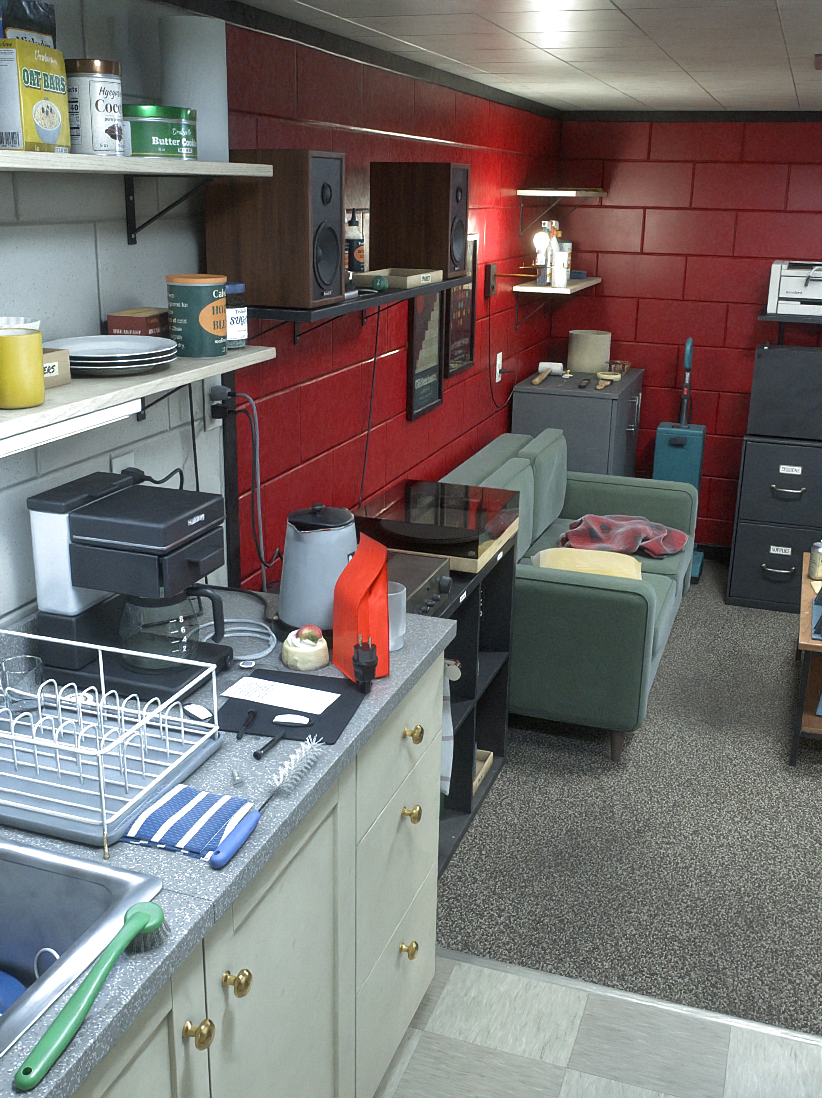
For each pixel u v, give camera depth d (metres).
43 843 1.366
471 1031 2.338
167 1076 1.269
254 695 1.766
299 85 2.555
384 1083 2.196
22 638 1.810
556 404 4.666
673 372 5.224
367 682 1.774
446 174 2.811
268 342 2.561
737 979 2.507
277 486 2.696
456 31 2.603
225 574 2.494
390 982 2.046
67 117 1.530
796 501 4.591
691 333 5.148
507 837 3.048
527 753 3.507
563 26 2.489
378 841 1.881
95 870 1.308
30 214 1.734
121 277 1.984
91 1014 1.085
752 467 4.612
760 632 4.515
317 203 2.092
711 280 5.054
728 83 3.661
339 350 2.959
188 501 1.755
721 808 3.211
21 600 1.825
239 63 2.286
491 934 2.647
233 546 2.499
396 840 1.978
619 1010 2.406
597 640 3.318
